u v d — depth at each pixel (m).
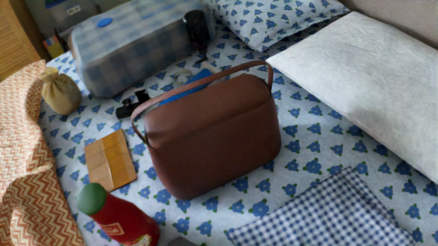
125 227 0.362
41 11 1.600
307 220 0.499
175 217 0.499
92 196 0.318
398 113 0.579
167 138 0.411
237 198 0.542
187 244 0.458
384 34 0.782
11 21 1.170
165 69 0.837
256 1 0.931
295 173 0.592
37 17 1.596
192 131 0.429
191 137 0.437
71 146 0.597
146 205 0.511
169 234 0.471
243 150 0.516
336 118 0.711
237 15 0.895
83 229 0.446
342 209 0.517
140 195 0.526
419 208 0.524
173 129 0.421
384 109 0.592
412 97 0.606
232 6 0.921
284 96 0.765
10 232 0.365
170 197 0.531
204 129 0.440
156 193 0.534
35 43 1.434
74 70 0.825
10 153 0.536
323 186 0.553
